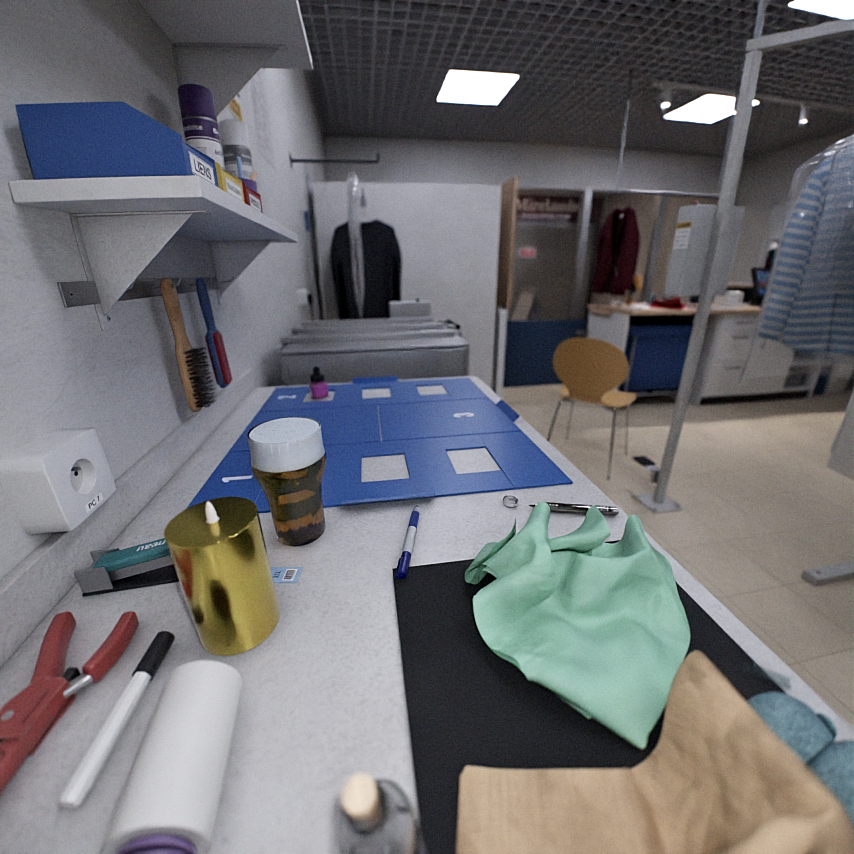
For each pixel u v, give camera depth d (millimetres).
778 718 238
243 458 710
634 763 256
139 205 440
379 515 545
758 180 4939
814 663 1212
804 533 1841
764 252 5004
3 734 254
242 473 656
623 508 2086
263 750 270
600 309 3529
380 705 301
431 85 3180
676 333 3338
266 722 289
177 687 260
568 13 2251
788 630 1336
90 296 496
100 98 529
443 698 302
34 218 412
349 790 170
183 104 687
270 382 1421
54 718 282
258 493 595
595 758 260
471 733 277
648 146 4789
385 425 855
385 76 3030
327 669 330
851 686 1131
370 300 2897
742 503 2102
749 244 5161
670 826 219
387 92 3311
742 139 1474
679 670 269
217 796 223
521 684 312
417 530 512
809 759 221
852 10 2042
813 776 174
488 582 418
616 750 264
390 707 300
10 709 270
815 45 2424
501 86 3198
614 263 3458
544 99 3450
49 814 229
